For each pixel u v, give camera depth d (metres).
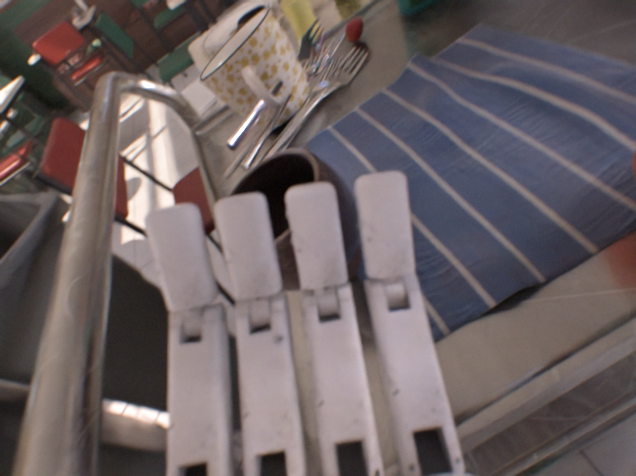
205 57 1.002
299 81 0.372
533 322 0.185
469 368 0.185
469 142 0.272
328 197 0.095
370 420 0.090
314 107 0.374
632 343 0.164
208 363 0.097
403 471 0.088
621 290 0.176
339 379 0.094
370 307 0.105
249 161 0.317
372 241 0.098
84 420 0.128
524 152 0.245
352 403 0.092
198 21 1.890
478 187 0.245
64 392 0.130
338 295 0.103
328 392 0.093
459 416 0.175
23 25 3.934
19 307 0.475
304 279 0.101
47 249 0.500
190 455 0.090
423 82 0.327
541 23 0.316
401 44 0.398
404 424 0.089
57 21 4.006
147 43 4.111
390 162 0.297
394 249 0.098
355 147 0.328
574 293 0.184
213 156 0.441
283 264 0.186
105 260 0.193
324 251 0.098
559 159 0.230
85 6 3.514
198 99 1.755
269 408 0.092
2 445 0.479
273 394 0.094
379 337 0.098
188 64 2.114
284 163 0.228
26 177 3.043
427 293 0.217
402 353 0.095
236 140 0.314
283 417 0.091
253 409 0.093
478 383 0.180
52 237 0.506
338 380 0.094
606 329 0.169
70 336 0.148
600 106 0.228
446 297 0.210
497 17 0.349
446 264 0.221
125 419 0.925
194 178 1.234
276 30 0.343
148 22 3.100
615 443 0.754
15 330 0.475
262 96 0.325
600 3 0.297
